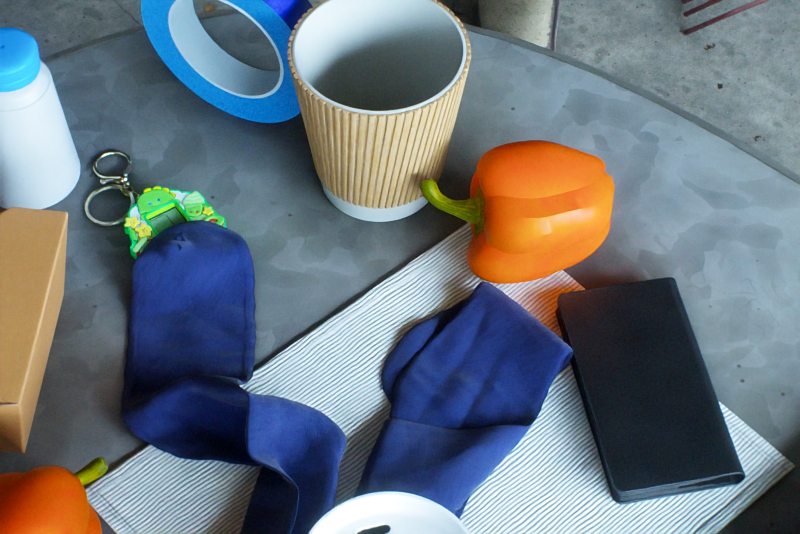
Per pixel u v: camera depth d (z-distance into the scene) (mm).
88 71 1260
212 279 1147
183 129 1231
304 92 1104
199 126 1232
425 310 1143
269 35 1163
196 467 1077
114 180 1201
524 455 1083
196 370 1116
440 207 1139
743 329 1139
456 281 1156
